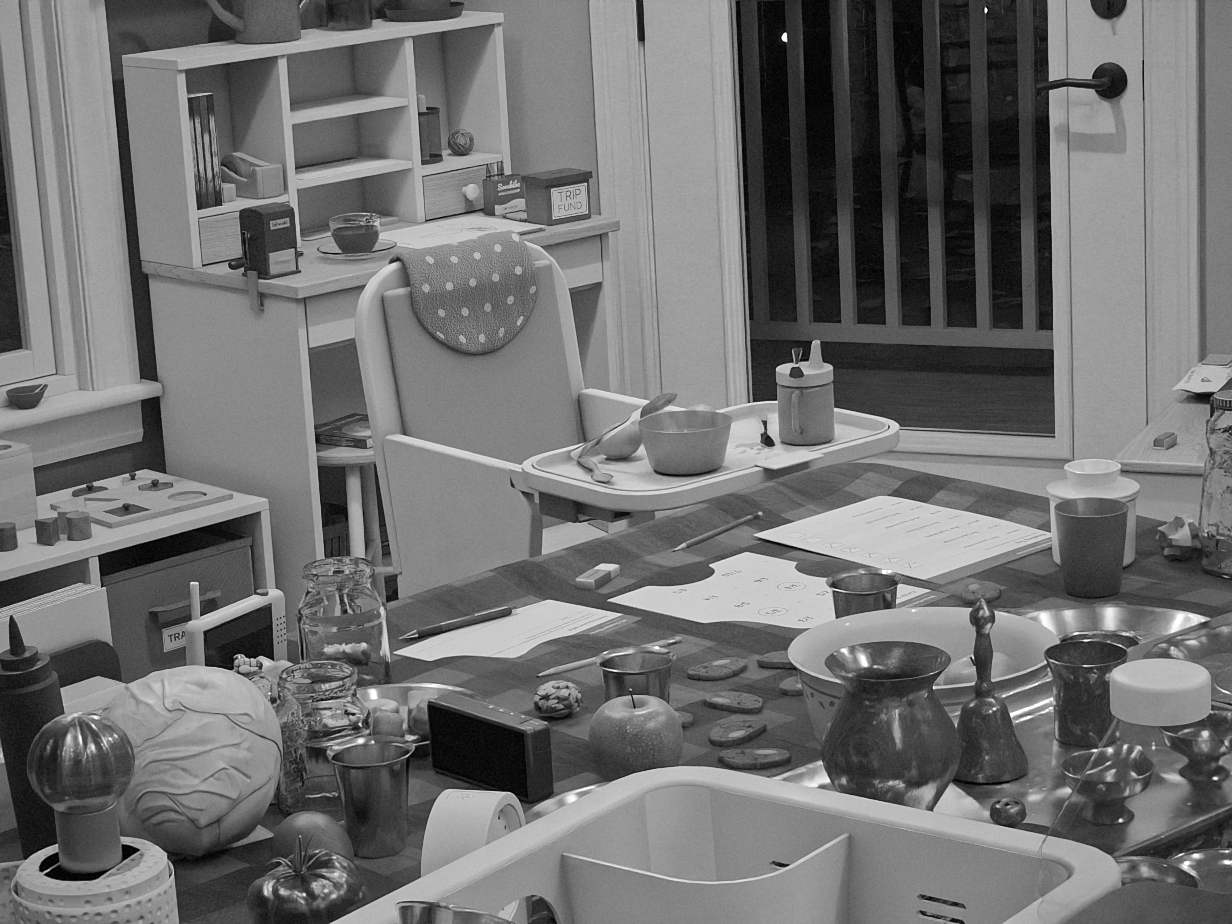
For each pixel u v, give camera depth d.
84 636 2.809
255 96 5.368
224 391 5.265
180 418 5.381
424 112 5.591
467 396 4.056
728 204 5.655
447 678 2.911
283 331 5.103
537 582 3.191
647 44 5.647
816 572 3.194
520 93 5.774
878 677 2.046
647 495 3.526
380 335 3.991
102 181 5.292
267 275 5.096
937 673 1.987
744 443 3.796
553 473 3.641
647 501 3.528
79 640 2.805
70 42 5.208
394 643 3.033
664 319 5.774
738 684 2.854
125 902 1.194
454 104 5.761
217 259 5.269
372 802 2.452
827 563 3.223
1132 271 5.385
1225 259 5.312
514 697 2.849
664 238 5.732
